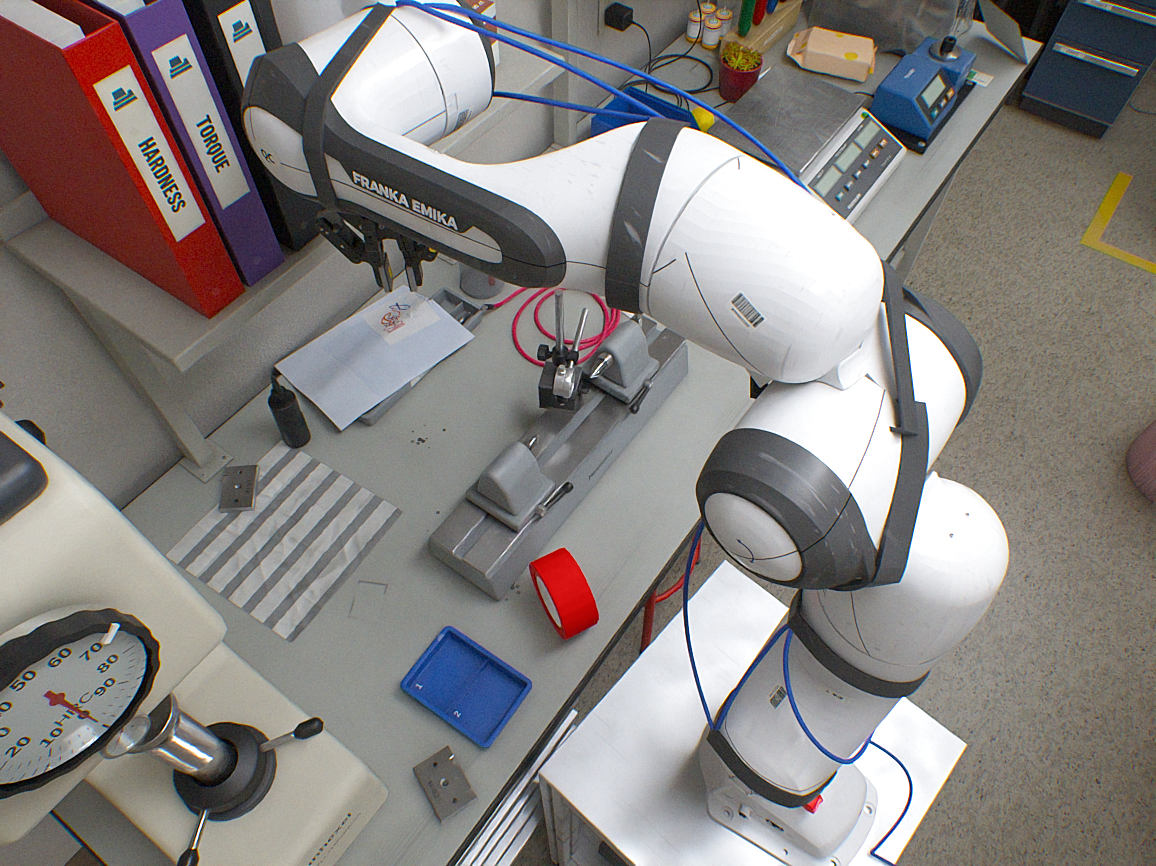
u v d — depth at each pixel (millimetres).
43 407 1098
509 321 1479
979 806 1845
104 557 485
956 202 2961
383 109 534
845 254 431
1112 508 2273
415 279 841
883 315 490
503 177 477
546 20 1578
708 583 1166
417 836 1015
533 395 1390
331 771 912
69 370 1102
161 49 669
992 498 2285
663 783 1018
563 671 1131
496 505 1157
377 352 1395
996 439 2395
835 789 930
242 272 860
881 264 476
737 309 443
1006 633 2070
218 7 691
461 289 1521
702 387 1404
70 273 886
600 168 466
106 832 1014
